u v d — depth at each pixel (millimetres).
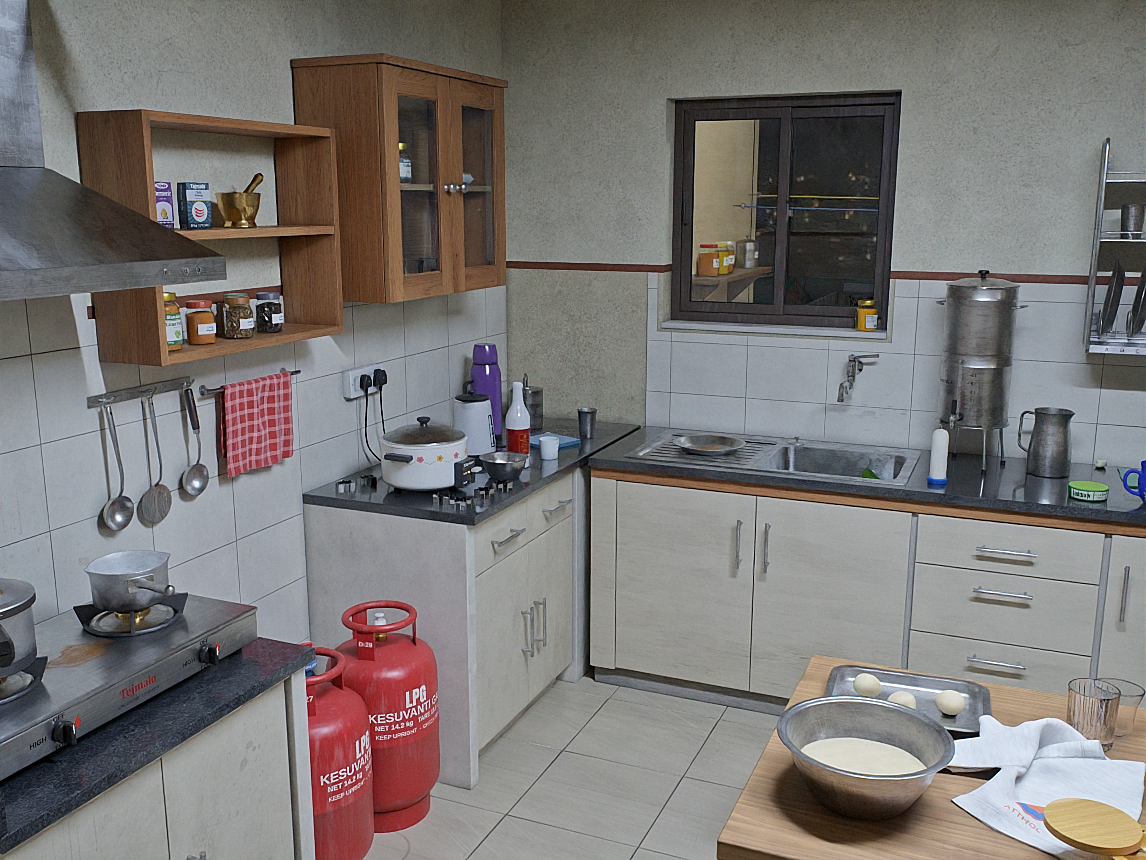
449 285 3367
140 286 2001
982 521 3259
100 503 2544
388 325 3611
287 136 2920
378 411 3599
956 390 3496
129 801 1966
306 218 3008
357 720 2660
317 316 3057
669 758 3409
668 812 3108
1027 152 3534
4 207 1871
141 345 2442
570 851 2920
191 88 2710
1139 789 1631
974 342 3434
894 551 3383
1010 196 3579
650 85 3988
